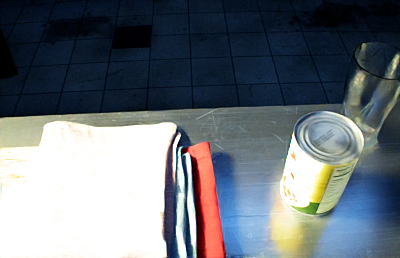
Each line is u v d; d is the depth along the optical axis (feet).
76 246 1.312
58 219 1.387
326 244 1.481
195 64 6.358
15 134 1.842
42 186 1.539
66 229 1.362
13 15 7.407
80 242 1.324
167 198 1.490
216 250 1.386
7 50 4.416
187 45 6.682
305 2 7.603
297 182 1.463
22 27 7.123
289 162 1.475
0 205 1.584
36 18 7.307
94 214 1.418
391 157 1.748
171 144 1.682
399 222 1.534
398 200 1.601
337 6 7.533
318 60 6.436
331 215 1.562
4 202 1.594
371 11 7.449
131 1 7.620
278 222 1.546
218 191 1.641
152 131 1.822
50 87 6.033
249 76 6.170
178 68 6.295
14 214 1.558
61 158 1.630
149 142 1.747
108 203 1.446
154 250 1.301
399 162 1.729
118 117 1.911
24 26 7.143
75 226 1.376
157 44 6.705
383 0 7.739
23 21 7.255
